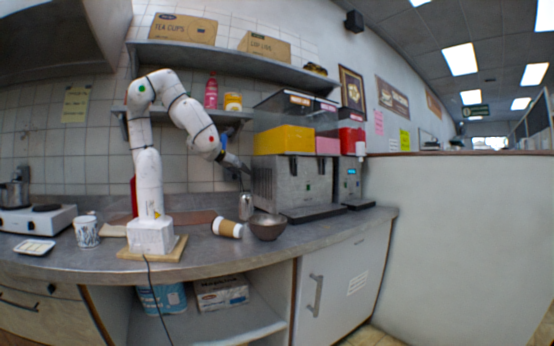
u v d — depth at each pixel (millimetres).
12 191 253
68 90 591
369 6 1563
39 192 513
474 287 453
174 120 506
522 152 322
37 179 506
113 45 608
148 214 435
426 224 766
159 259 395
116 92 756
